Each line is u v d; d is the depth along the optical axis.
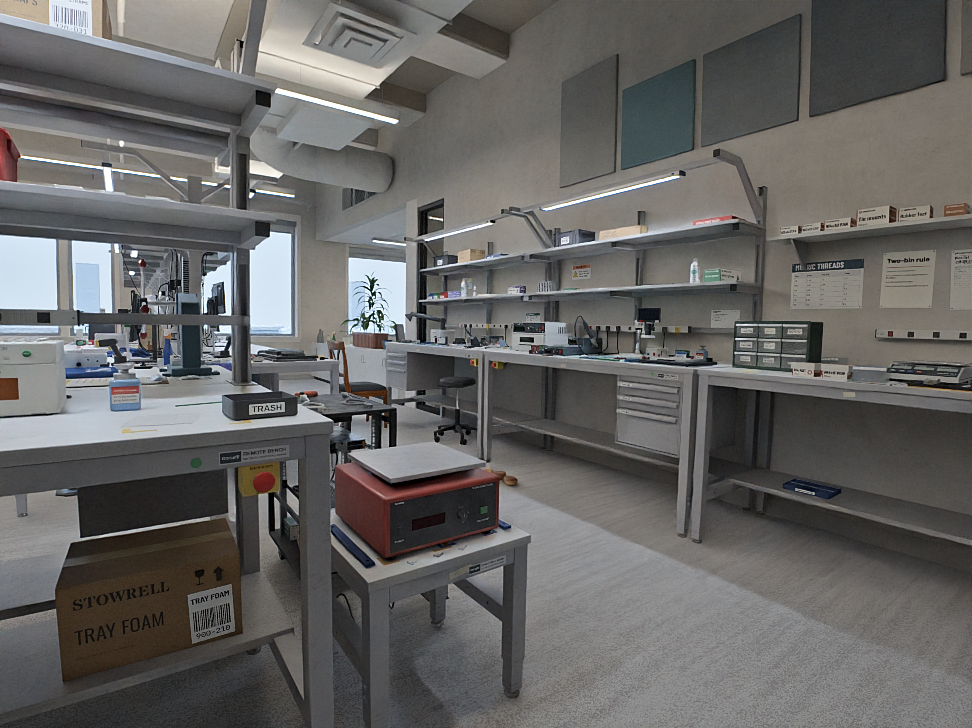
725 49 3.095
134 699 1.404
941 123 2.282
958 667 1.581
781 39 2.823
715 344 3.249
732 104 3.075
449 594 2.046
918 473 2.398
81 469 0.785
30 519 2.655
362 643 1.210
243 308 1.589
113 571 1.149
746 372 2.388
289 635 1.308
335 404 2.156
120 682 1.094
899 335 2.423
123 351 3.682
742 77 3.017
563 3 4.252
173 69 1.176
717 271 2.869
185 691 1.448
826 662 1.625
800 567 2.306
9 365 0.950
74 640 1.082
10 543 2.357
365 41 3.413
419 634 1.771
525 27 4.658
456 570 1.308
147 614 1.161
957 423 2.273
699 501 2.551
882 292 2.502
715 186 3.215
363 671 1.211
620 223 3.842
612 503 3.156
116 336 4.084
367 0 3.200
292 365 3.497
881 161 2.485
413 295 6.568
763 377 2.272
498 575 2.213
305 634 1.040
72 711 1.343
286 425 0.965
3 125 6.453
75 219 1.237
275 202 9.274
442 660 1.632
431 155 6.112
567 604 1.984
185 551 1.267
